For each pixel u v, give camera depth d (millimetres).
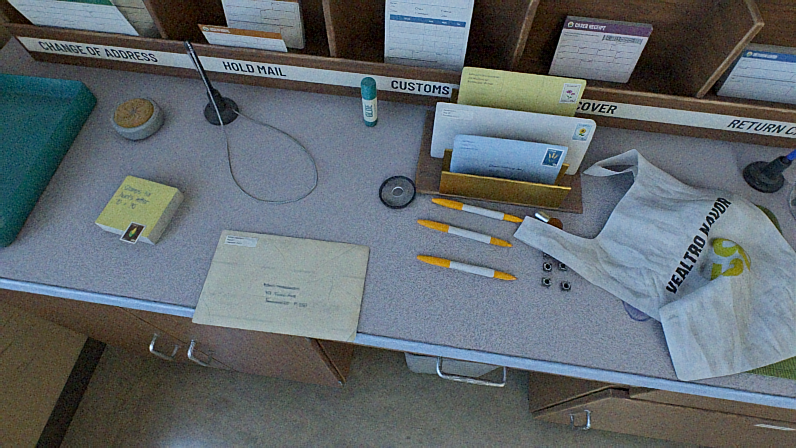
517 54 676
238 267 635
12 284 631
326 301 611
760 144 752
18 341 1184
